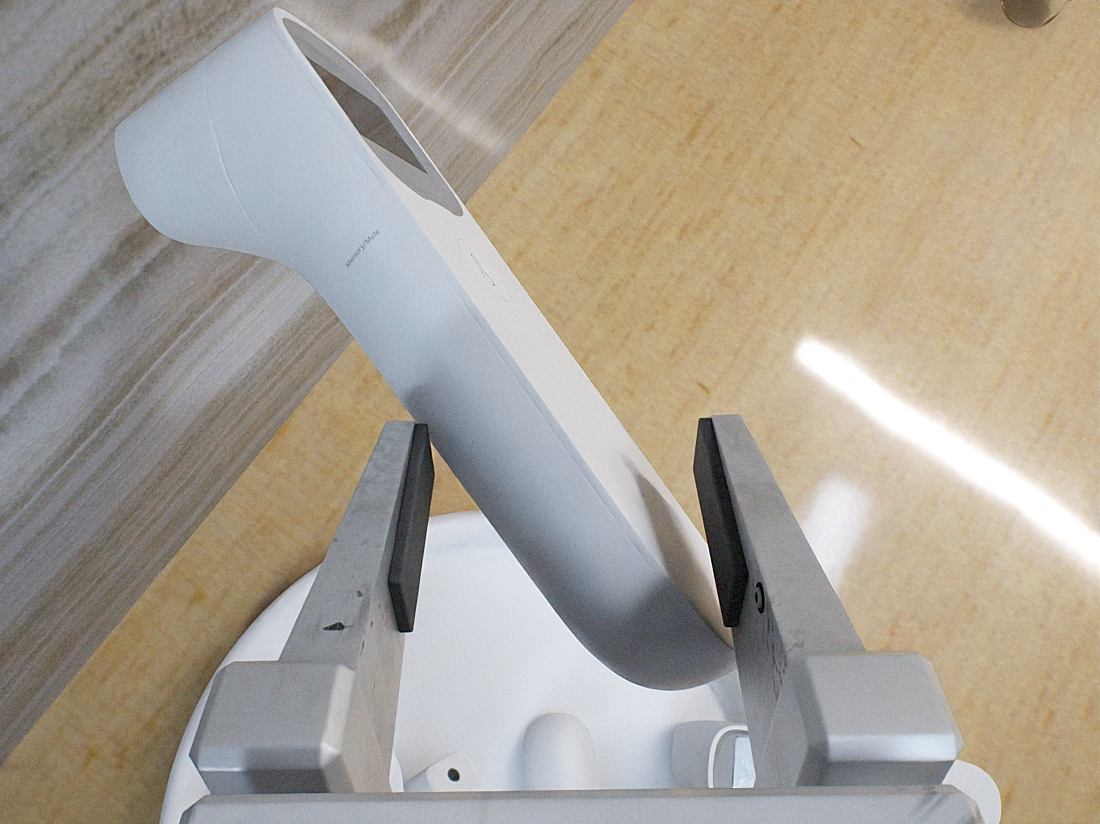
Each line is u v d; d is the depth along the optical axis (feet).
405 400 0.453
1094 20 1.883
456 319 0.416
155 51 0.712
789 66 1.795
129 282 0.876
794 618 0.313
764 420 1.596
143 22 0.682
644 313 1.632
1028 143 1.791
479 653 1.405
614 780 1.372
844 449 1.594
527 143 1.704
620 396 1.587
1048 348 1.676
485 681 1.395
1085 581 1.565
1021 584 1.554
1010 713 1.495
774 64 1.793
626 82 1.756
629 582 0.389
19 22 0.587
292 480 1.504
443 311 0.418
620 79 1.757
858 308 1.668
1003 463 1.610
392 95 1.124
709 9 1.815
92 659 1.408
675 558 0.413
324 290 0.468
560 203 1.677
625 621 0.392
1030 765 1.476
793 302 1.661
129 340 0.940
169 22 0.706
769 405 1.604
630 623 0.391
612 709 1.398
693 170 1.716
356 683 0.288
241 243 0.504
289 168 0.448
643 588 0.387
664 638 0.388
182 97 0.478
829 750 0.260
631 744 1.387
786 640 0.304
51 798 1.353
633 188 1.697
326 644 0.308
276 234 0.472
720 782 1.241
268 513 1.487
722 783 1.240
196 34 0.742
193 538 1.467
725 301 1.650
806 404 1.610
